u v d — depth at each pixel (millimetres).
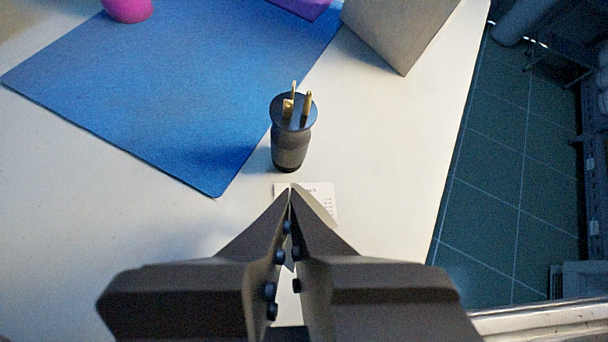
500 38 1845
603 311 188
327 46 310
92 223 192
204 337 53
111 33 266
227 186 216
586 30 1784
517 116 1593
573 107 1705
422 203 238
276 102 166
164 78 252
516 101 1650
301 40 302
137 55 259
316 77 286
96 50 254
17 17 263
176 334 51
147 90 243
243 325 51
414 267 51
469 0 401
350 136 259
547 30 1882
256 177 226
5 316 162
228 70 267
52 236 185
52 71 237
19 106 223
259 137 239
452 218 1230
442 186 249
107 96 234
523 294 1122
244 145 233
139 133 223
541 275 1172
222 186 214
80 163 209
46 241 183
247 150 231
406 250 217
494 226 1244
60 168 205
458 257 1152
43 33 259
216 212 208
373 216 226
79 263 180
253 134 239
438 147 269
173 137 226
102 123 222
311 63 289
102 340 164
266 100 258
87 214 194
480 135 1482
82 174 206
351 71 298
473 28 370
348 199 229
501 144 1476
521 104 1645
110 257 184
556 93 1742
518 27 1739
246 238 79
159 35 274
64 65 242
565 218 1322
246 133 239
